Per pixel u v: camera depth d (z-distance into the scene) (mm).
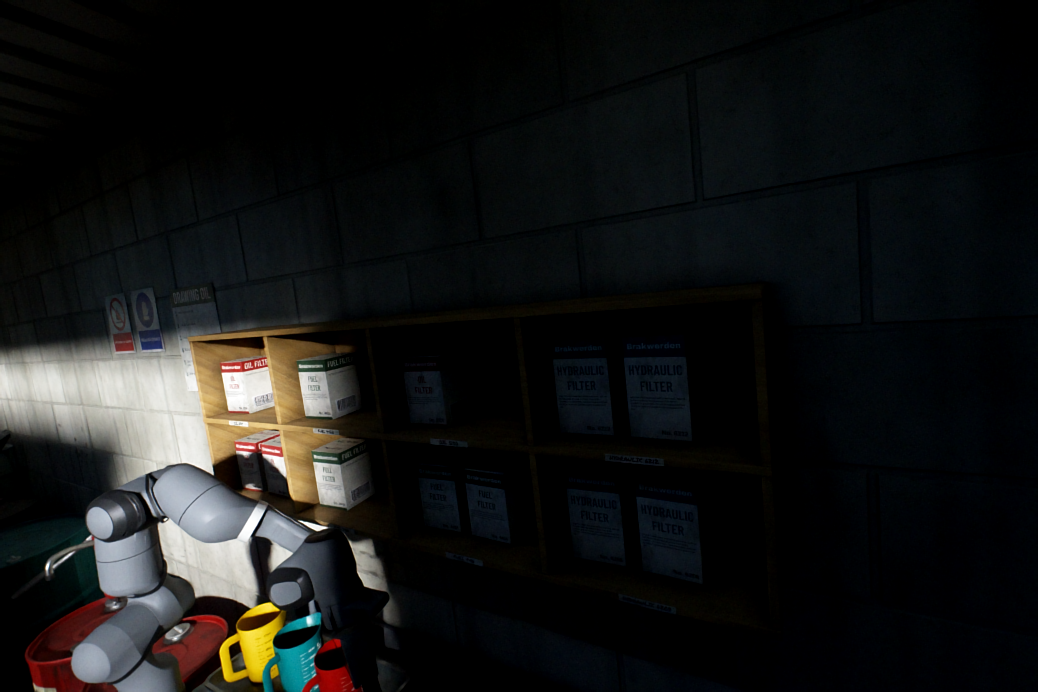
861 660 772
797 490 782
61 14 1169
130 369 1981
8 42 1299
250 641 1274
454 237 1052
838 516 758
